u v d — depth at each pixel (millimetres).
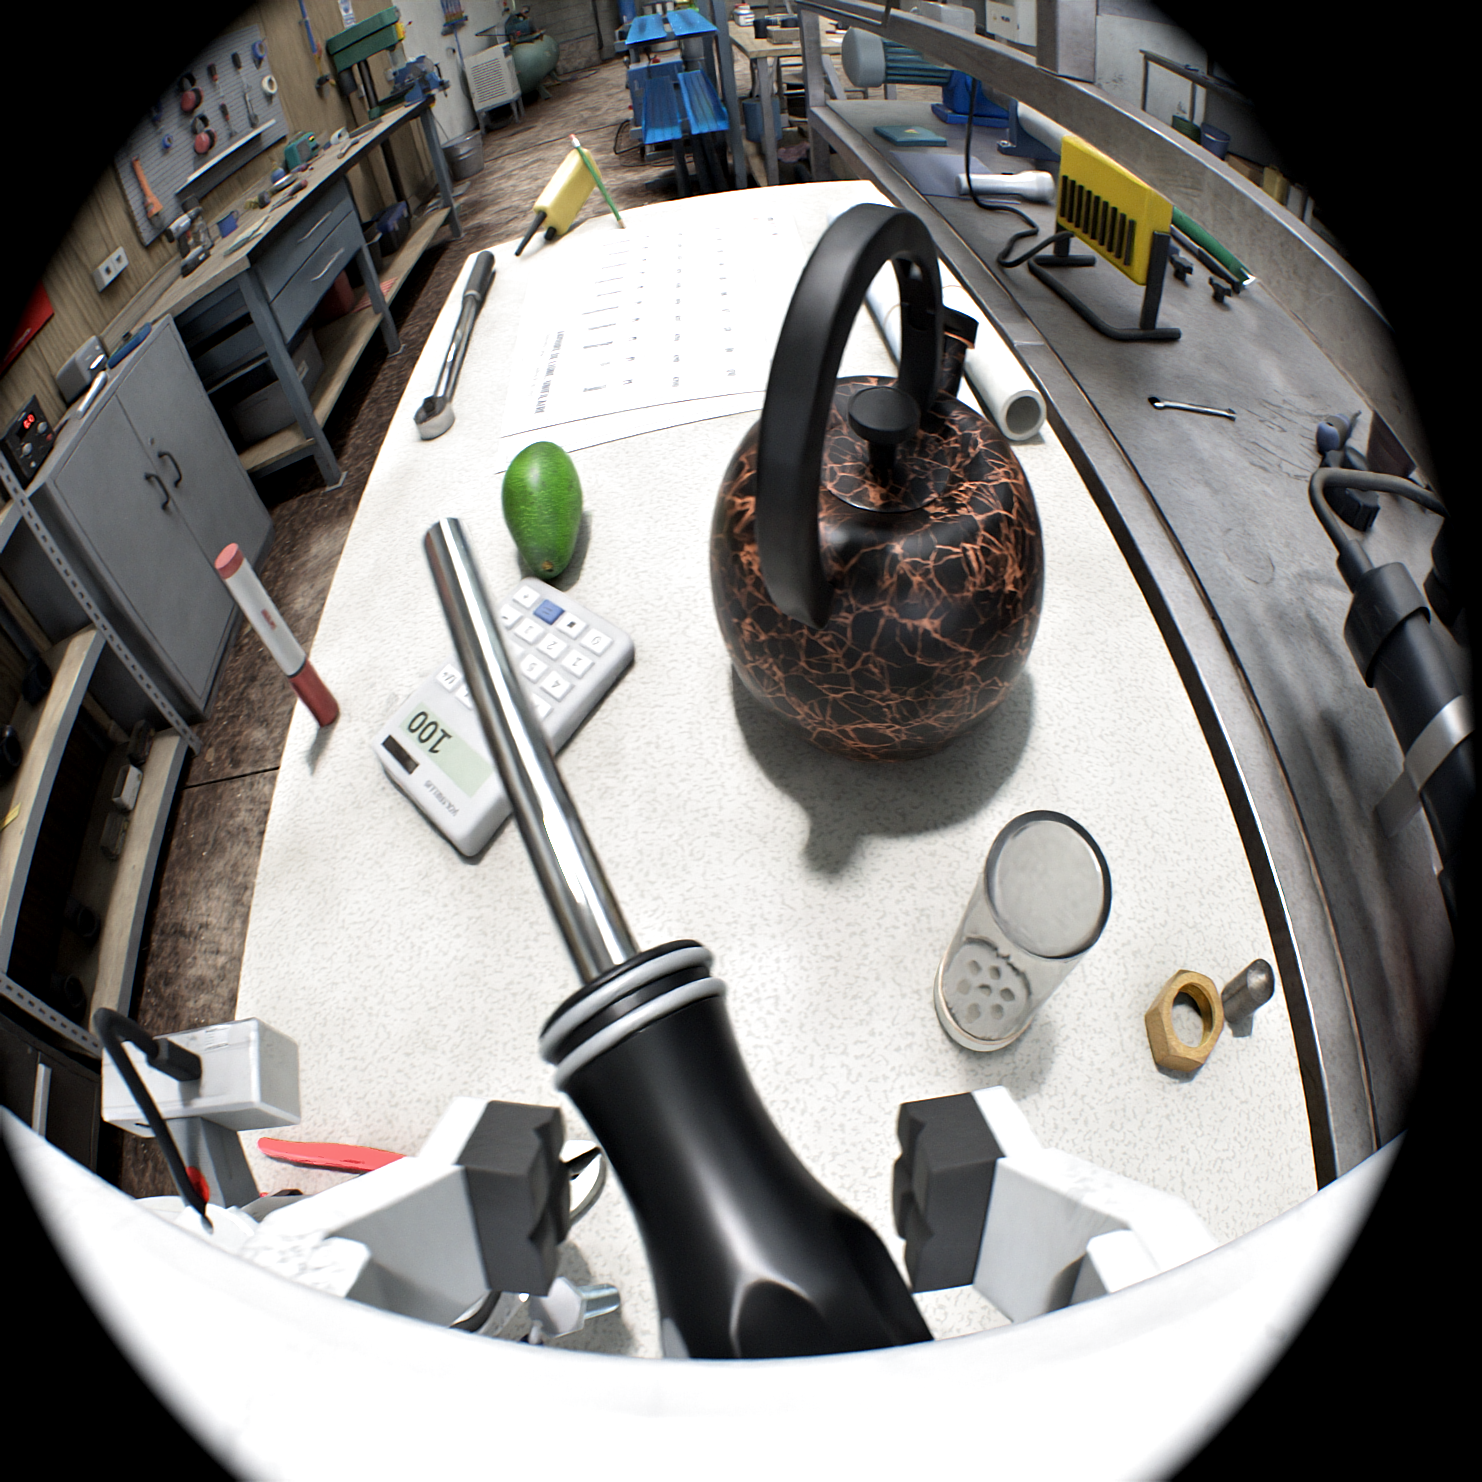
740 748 378
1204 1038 255
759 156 2862
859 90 3522
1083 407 536
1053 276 665
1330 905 287
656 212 816
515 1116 81
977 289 662
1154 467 480
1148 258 517
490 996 328
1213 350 576
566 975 329
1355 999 254
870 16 681
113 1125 1160
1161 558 439
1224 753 364
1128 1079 260
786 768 368
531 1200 70
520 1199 70
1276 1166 215
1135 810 324
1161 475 475
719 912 335
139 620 1463
